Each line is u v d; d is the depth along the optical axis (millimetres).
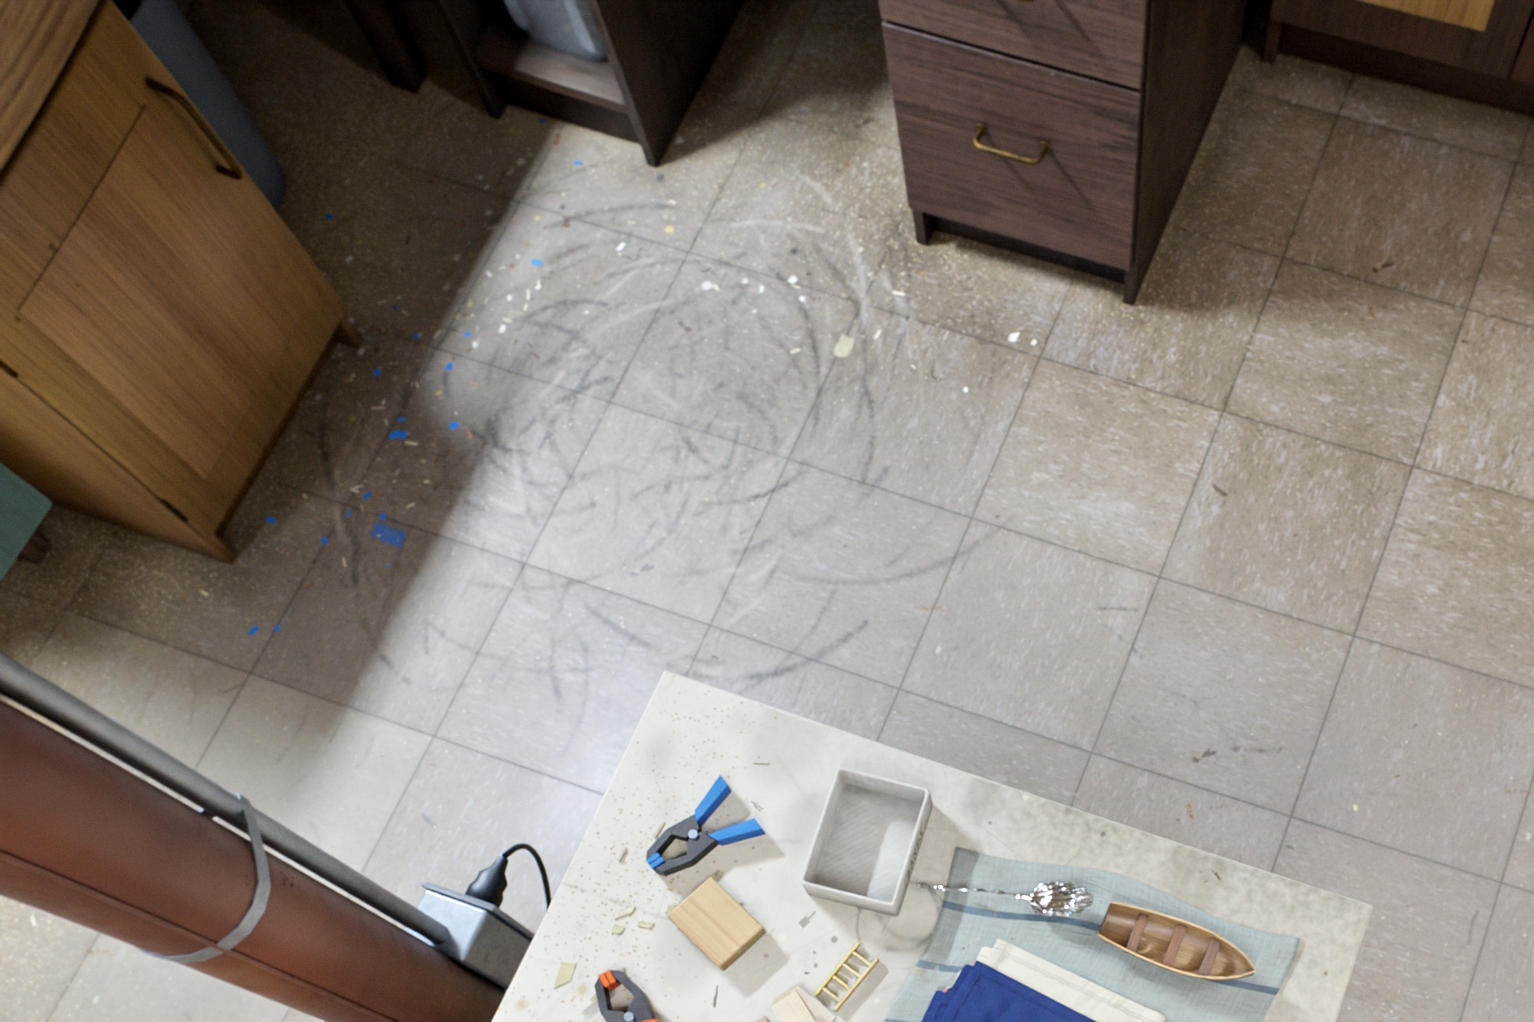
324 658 1921
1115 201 1864
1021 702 1889
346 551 1967
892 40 1746
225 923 796
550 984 975
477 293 2088
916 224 2063
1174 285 2074
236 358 1832
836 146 2155
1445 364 2028
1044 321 2059
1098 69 1679
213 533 1890
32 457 1833
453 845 1841
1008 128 1811
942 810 1008
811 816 1008
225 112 2002
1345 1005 1762
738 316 2070
